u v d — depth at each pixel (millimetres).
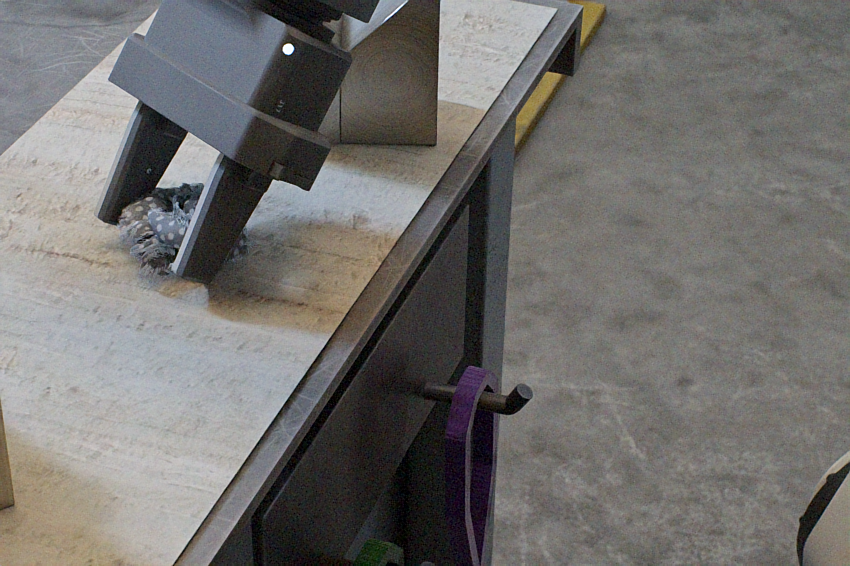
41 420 805
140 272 895
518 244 2531
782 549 2062
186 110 856
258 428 803
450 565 1300
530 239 2542
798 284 2470
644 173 2684
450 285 990
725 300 2438
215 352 846
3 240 914
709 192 2647
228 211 865
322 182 963
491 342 1206
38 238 916
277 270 899
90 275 892
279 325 863
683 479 2152
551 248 2525
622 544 2063
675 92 2875
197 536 751
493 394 978
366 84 972
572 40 1135
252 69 842
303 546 851
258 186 862
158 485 773
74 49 1075
